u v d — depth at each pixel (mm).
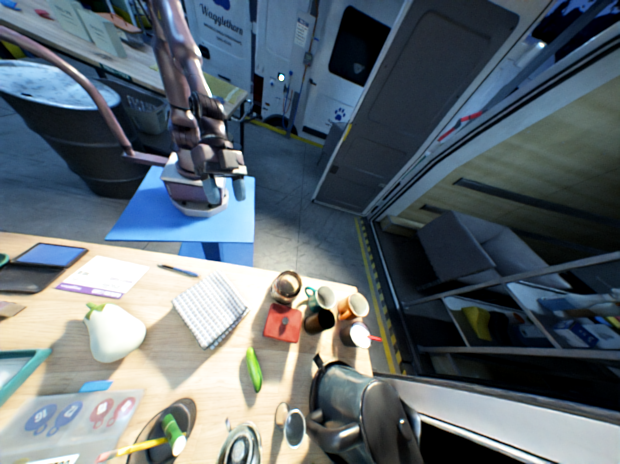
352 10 2478
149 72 1393
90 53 1275
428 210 2371
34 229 1318
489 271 1782
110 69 1269
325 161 3303
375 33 2678
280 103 3282
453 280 1714
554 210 2283
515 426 356
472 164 1845
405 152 1775
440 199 2219
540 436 333
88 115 1161
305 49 2487
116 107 1258
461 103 1478
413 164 1879
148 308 511
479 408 398
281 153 2982
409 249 2414
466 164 1848
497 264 1855
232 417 438
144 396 423
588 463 300
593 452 297
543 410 332
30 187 1479
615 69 1292
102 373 428
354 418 356
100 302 495
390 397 368
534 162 1803
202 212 769
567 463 313
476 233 1907
